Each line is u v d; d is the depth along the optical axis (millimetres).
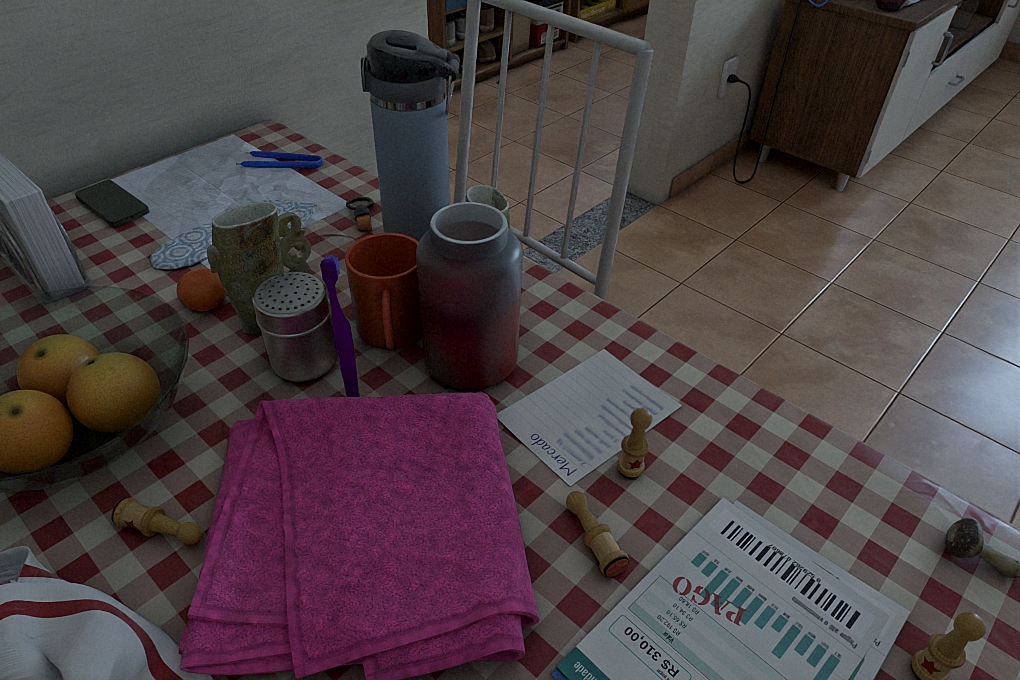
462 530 552
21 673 441
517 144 2749
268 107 1175
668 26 2088
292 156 1048
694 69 2172
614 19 3793
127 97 1004
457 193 1349
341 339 630
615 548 555
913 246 2273
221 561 535
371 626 495
